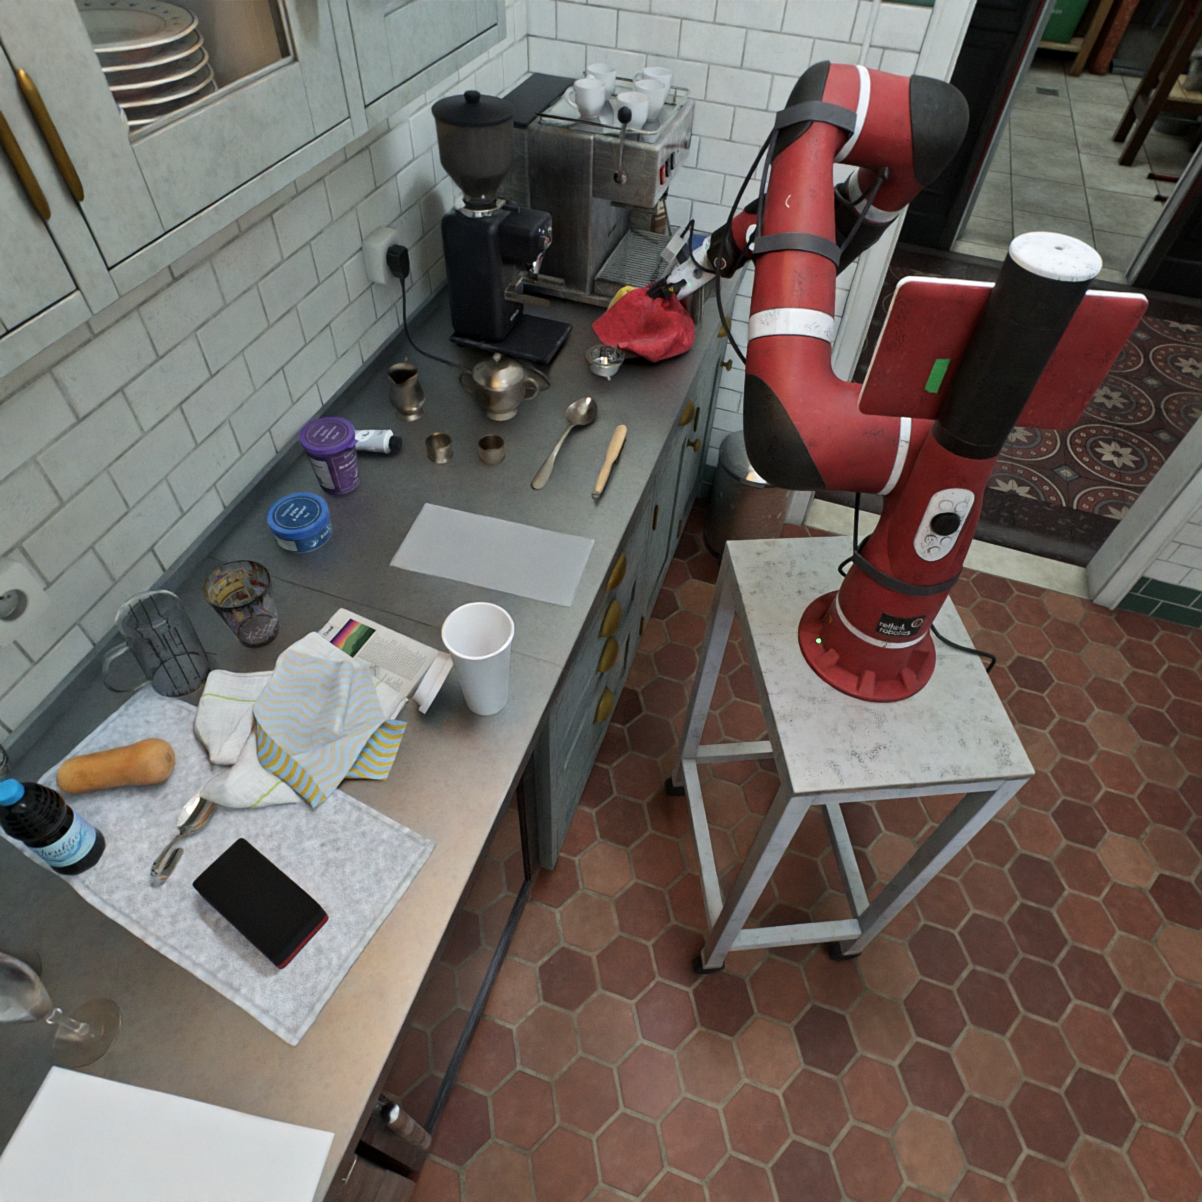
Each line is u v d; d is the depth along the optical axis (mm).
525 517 1321
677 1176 1479
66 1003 821
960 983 1724
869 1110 1561
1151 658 2341
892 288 3737
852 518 2679
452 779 1007
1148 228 4308
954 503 906
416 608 1185
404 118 1453
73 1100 764
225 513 1256
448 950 1591
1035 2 3232
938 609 1052
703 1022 1652
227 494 1268
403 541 1269
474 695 1027
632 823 1936
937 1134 1539
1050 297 715
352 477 1325
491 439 1415
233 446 1250
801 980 1715
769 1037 1639
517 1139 1506
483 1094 1552
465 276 1511
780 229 937
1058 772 2076
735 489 2291
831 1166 1499
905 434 929
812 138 916
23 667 985
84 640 1066
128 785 957
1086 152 5011
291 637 1140
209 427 1186
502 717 1070
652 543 1859
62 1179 727
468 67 1619
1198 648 2375
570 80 1680
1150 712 2214
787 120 933
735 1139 1520
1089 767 2090
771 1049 1624
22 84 501
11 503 909
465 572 1233
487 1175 1467
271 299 1241
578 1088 1565
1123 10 5772
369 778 996
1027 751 2114
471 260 1482
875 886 1859
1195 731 2179
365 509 1317
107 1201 718
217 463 1225
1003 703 2213
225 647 1124
